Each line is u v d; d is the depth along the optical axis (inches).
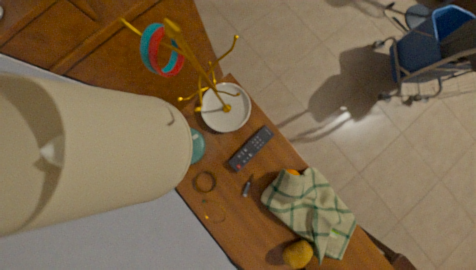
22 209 5.58
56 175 7.76
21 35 10.37
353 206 41.37
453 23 31.95
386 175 42.10
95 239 8.53
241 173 17.96
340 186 41.79
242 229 17.44
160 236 12.30
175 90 29.61
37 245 6.46
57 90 4.50
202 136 17.86
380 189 41.77
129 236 10.27
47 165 7.49
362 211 41.27
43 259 6.33
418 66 32.60
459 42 25.84
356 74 44.47
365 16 46.10
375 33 45.64
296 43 45.14
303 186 15.22
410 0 46.78
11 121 5.90
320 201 17.46
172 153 8.46
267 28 45.48
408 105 43.82
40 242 6.60
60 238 7.29
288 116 43.30
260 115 18.54
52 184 7.35
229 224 17.48
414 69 33.58
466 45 24.89
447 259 40.23
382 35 45.61
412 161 42.46
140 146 6.47
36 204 6.13
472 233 40.84
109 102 5.93
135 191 6.90
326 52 44.98
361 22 45.91
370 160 42.42
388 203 41.47
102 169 5.05
